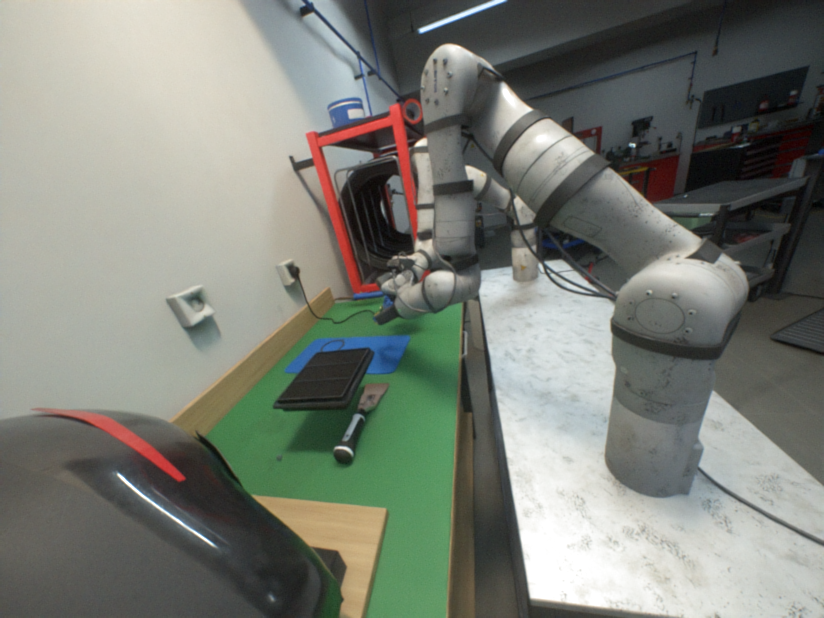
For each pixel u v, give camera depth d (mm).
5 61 483
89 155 579
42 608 196
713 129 4895
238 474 589
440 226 487
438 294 506
